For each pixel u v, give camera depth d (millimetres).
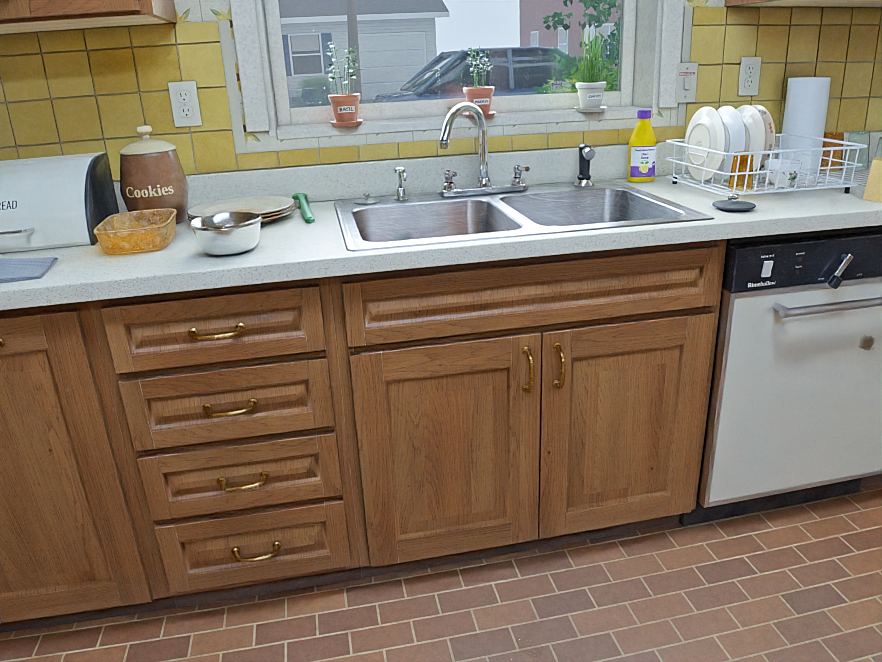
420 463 1605
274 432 1501
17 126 1702
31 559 1494
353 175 1907
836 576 1718
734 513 1963
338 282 1428
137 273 1314
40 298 1267
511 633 1605
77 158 1639
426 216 1845
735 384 1696
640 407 1675
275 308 1403
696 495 1838
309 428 1514
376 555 1674
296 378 1466
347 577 1791
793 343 1688
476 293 1486
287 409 1495
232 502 1542
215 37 1724
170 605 1714
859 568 1739
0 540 1463
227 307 1381
